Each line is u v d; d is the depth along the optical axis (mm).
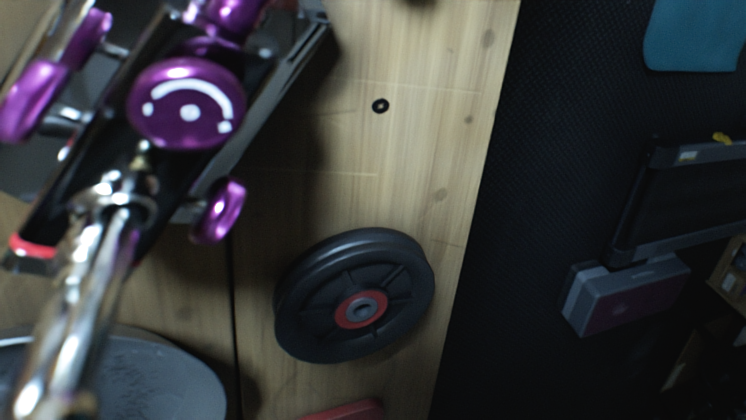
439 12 213
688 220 2082
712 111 1999
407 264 254
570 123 1597
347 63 204
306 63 195
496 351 2089
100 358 79
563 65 1452
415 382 348
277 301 239
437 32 218
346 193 237
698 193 2004
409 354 328
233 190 154
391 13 203
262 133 201
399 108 228
